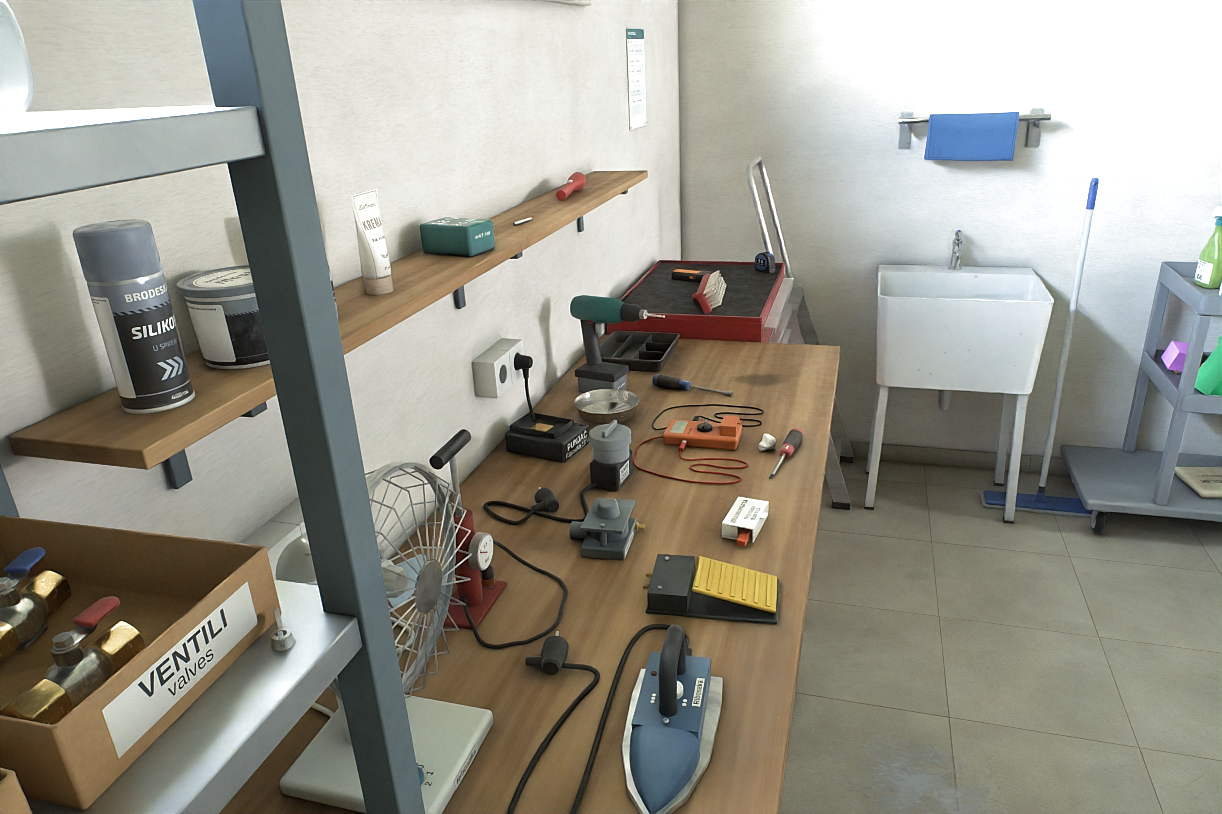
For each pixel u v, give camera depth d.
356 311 1.116
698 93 3.303
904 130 3.143
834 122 3.204
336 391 0.576
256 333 0.911
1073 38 2.889
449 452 1.183
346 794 0.951
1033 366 2.885
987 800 2.008
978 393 3.443
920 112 3.108
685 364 2.268
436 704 1.076
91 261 0.755
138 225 0.767
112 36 0.858
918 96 3.090
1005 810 1.980
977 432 3.505
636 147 2.782
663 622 1.248
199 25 0.480
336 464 0.582
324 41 1.185
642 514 1.542
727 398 2.035
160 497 0.960
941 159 3.039
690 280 2.840
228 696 0.556
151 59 0.906
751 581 1.289
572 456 1.779
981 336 2.886
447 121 1.542
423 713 1.062
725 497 1.587
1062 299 3.216
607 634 1.228
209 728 0.529
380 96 1.328
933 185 3.191
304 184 0.529
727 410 1.967
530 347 2.008
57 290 0.819
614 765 1.001
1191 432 3.269
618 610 1.280
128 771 0.499
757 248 3.470
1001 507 3.231
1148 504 2.911
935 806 1.999
